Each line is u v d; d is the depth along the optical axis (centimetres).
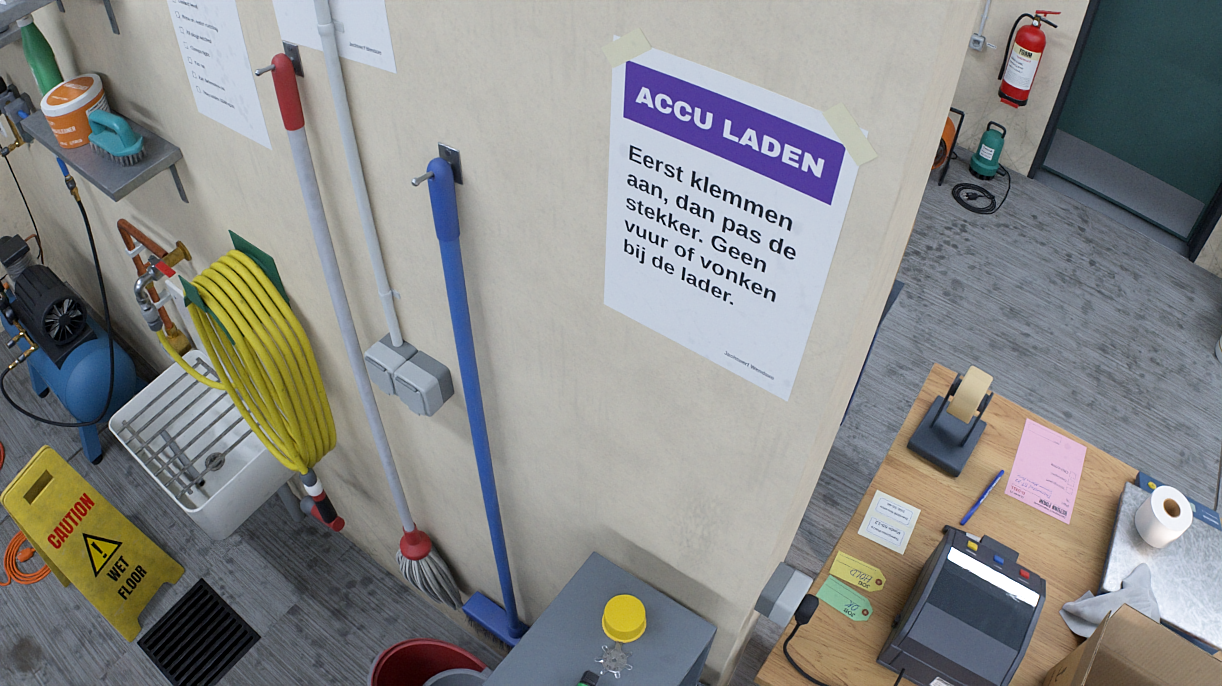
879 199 54.1
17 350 278.5
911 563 130.6
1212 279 320.5
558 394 98.4
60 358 216.1
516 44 65.2
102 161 123.5
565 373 94.3
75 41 128.9
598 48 60.4
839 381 69.7
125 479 241.0
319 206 100.6
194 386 202.9
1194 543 124.2
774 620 108.8
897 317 296.1
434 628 213.6
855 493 244.6
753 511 89.0
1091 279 315.3
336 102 83.9
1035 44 305.0
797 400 72.8
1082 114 337.4
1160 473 247.3
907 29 44.6
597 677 94.3
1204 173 310.4
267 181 111.2
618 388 89.6
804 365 69.4
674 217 67.5
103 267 229.4
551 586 145.7
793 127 54.6
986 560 113.9
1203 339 293.0
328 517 165.1
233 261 129.1
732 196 62.2
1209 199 315.9
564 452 107.4
